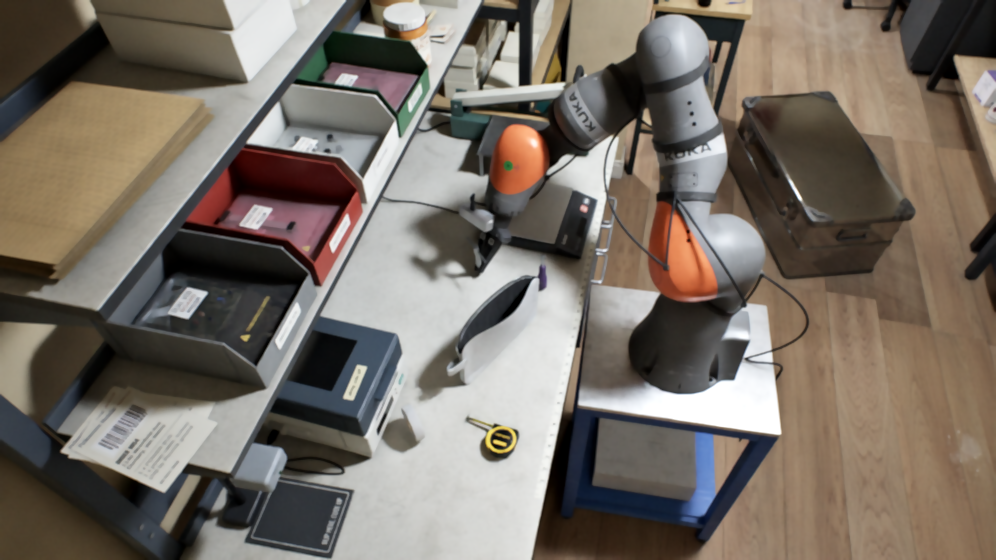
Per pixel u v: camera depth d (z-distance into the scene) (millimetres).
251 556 1211
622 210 3031
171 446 852
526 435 1356
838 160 2699
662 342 1508
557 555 2053
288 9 832
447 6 1570
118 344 905
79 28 887
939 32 3477
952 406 2366
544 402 1405
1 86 796
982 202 3026
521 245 1683
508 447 1309
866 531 2088
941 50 3542
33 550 969
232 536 1235
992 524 2100
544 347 1495
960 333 2566
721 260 1245
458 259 1672
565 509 2062
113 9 757
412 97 1268
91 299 576
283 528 1239
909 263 2798
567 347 1494
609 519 2122
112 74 798
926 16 3514
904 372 2458
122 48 798
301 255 973
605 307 1735
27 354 897
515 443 1322
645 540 2078
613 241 2906
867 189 2586
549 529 2104
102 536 1105
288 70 801
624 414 1548
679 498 1997
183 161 693
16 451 829
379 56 1334
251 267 995
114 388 911
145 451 848
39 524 971
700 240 1277
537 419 1379
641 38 1242
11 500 916
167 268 1005
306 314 986
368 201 1142
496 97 1866
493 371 1456
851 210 2513
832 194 2571
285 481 1297
